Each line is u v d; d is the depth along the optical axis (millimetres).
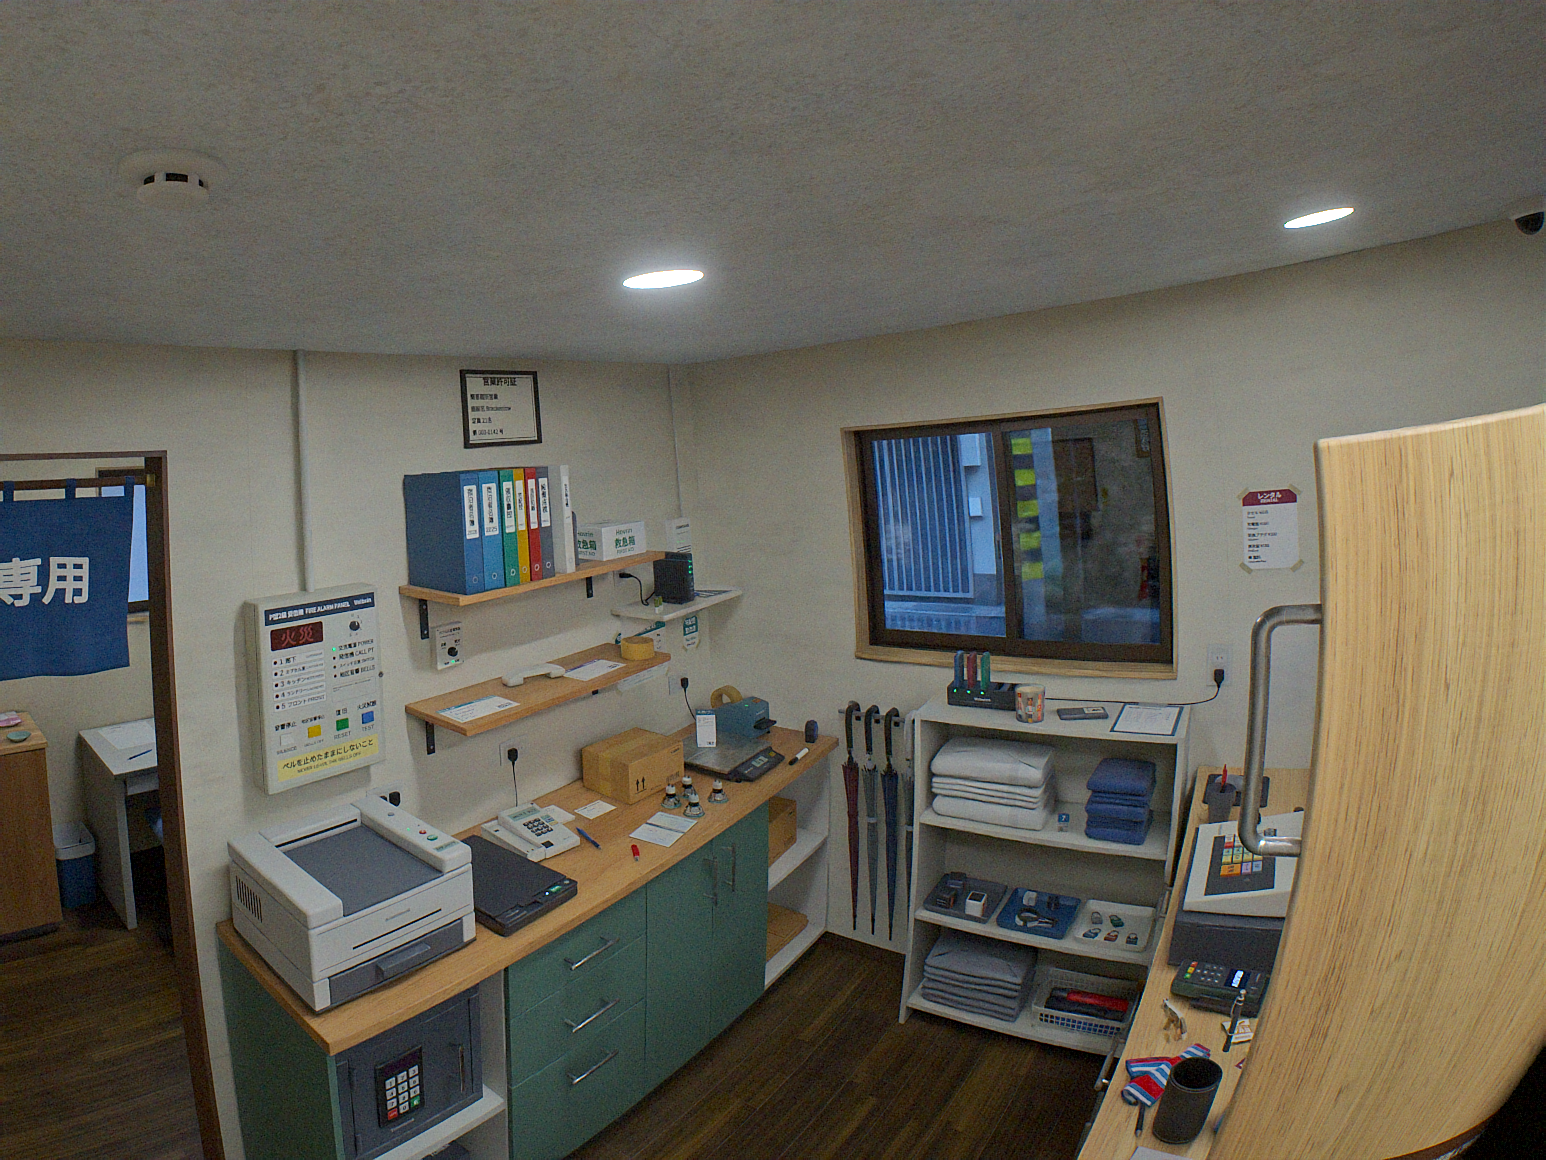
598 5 468
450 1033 1407
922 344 2305
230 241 960
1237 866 884
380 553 2052
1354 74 478
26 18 441
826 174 802
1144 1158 497
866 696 2344
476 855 1818
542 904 1579
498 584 1950
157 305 1332
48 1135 1566
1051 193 880
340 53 516
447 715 1906
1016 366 2064
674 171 781
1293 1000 212
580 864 1797
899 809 2189
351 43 504
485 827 1993
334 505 1994
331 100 587
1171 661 1670
